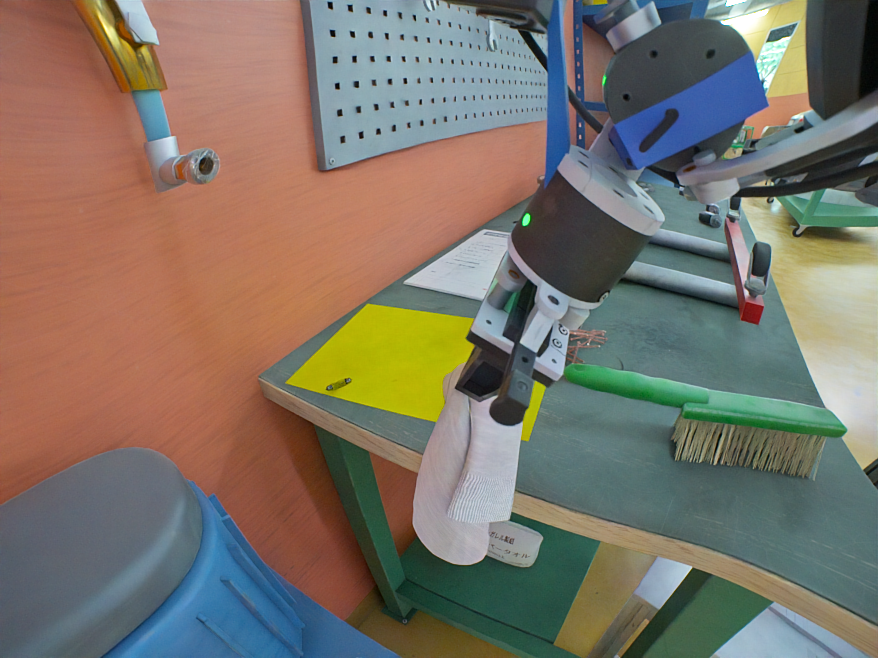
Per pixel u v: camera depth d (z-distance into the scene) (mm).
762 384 432
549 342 189
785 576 248
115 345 341
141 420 379
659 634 427
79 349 311
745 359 480
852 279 2405
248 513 542
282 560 620
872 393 1448
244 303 484
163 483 261
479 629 735
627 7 127
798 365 454
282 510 606
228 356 477
